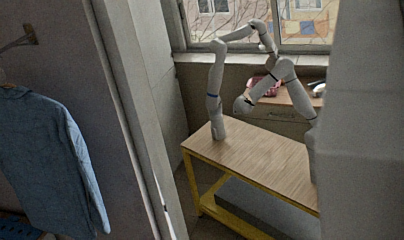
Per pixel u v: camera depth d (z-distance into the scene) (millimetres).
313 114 2129
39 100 1393
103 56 1464
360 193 203
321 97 2770
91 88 1536
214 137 2741
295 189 2220
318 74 3031
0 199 2215
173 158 3399
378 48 286
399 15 331
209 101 2594
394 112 218
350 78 257
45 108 1396
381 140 200
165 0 3377
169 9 3403
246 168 2435
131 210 1795
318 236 2427
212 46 2423
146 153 1646
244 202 2761
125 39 1485
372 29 316
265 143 2615
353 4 371
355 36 310
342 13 356
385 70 258
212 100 2584
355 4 370
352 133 208
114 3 1423
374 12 346
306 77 3051
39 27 1493
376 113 220
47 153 1543
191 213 3083
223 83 3415
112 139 1626
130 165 1656
